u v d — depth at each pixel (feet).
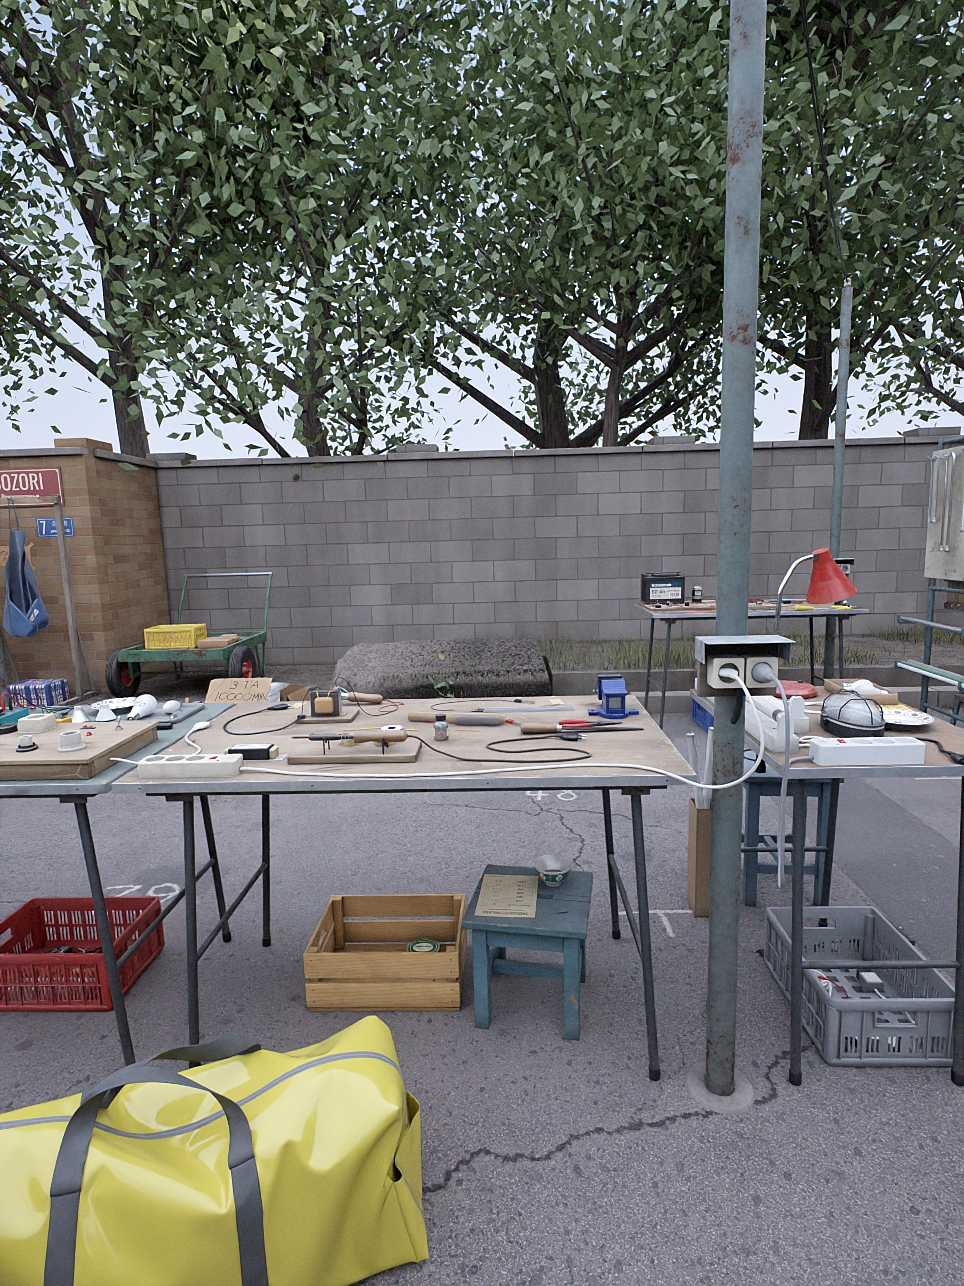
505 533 21.729
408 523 21.782
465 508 21.652
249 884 6.368
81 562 18.496
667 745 5.155
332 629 22.382
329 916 6.620
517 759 4.933
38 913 6.908
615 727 5.586
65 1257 3.224
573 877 6.165
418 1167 4.196
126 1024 5.217
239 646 18.225
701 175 18.702
